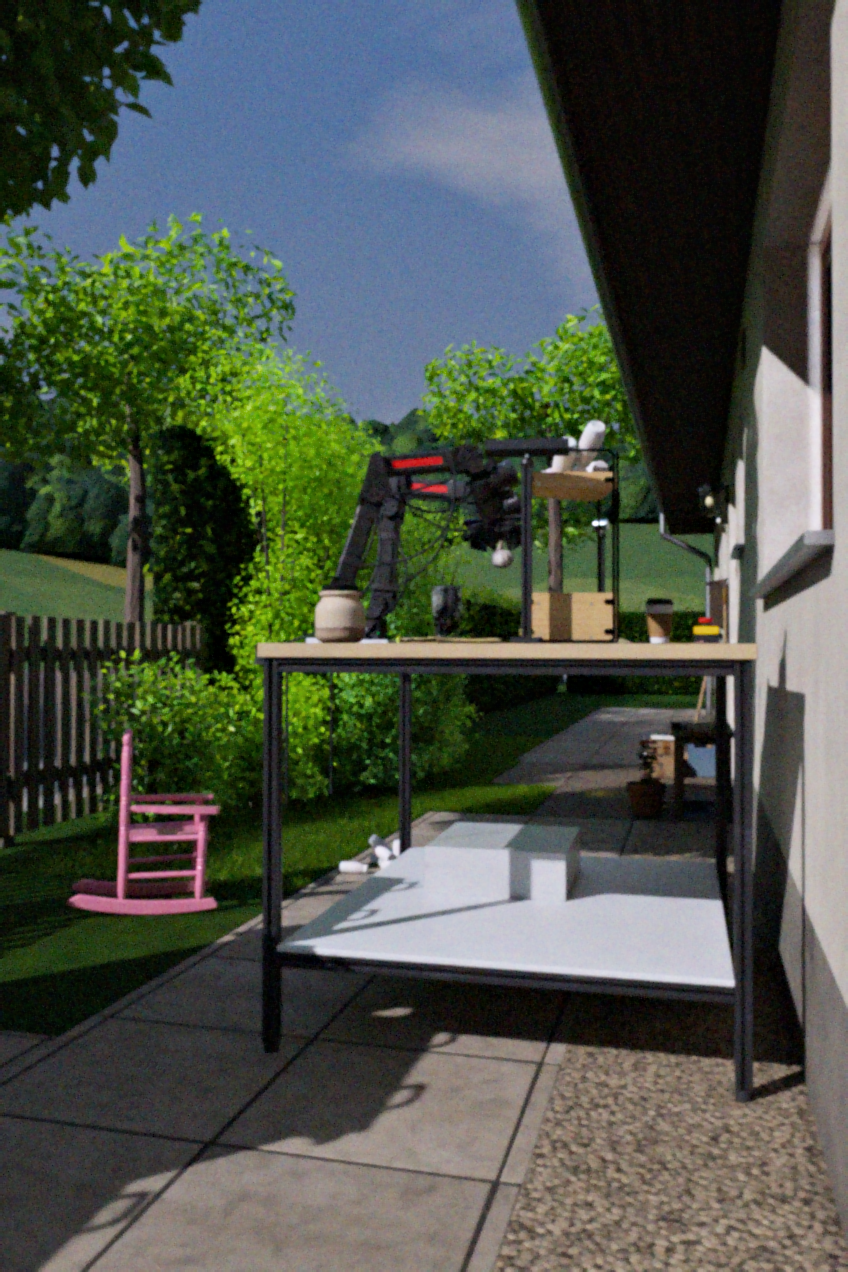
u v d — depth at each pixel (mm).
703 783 6751
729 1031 2368
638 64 2887
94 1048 2264
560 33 2742
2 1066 2169
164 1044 2287
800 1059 2199
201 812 3401
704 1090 2051
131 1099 2008
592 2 2610
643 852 4452
